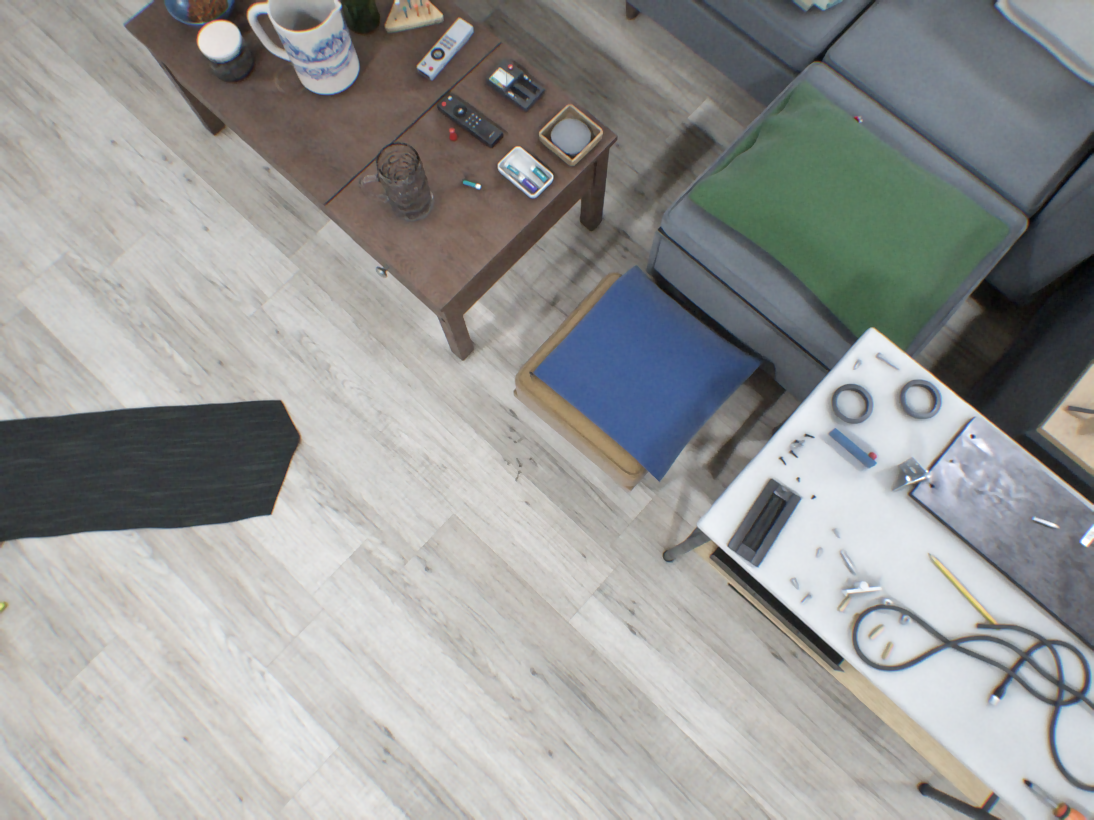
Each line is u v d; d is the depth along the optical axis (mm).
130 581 2145
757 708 2069
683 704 2072
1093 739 1356
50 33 2534
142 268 2351
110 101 2478
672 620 2120
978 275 1899
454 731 2057
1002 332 2302
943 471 1445
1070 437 1465
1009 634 1396
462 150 1947
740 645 2105
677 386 1972
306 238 2372
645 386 1972
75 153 2437
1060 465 1526
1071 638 1394
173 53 2010
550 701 2074
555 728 2059
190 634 2113
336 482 2205
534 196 1904
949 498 1434
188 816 2012
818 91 1965
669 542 2167
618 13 2548
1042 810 1331
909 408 1474
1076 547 1414
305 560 2157
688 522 2179
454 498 2195
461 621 2120
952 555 1427
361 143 1951
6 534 2165
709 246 1912
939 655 1388
